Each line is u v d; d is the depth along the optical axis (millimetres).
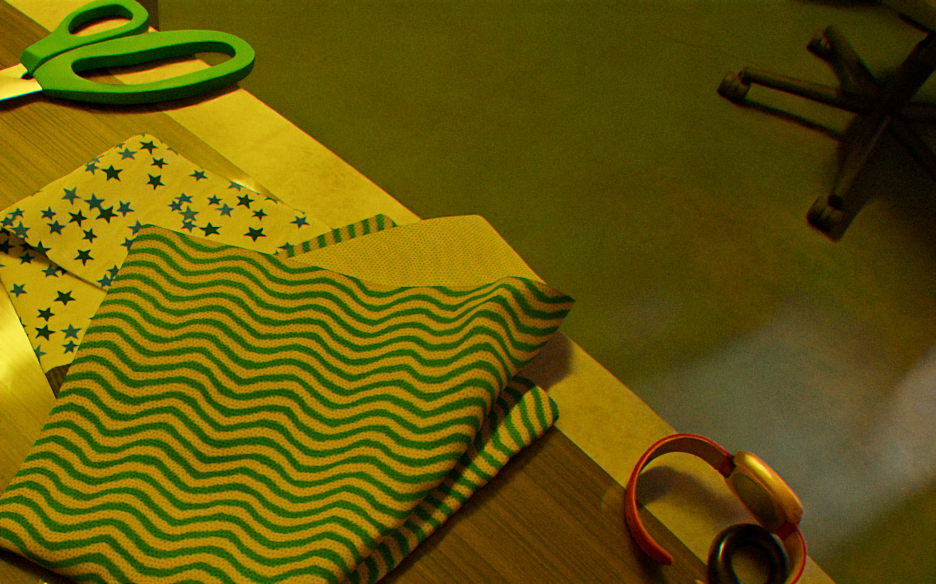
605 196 1551
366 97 1649
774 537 390
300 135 493
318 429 418
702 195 1548
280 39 1712
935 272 1476
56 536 401
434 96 1646
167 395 425
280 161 487
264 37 1716
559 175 1570
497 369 402
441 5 1739
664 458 417
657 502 409
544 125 1614
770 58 1680
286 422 421
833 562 1293
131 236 466
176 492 406
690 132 1604
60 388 440
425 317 430
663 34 1704
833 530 1311
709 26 1715
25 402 441
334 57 1690
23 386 444
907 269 1480
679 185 1557
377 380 424
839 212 1471
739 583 382
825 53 1656
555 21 1719
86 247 464
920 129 1607
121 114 503
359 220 471
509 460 419
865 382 1400
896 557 1288
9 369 447
